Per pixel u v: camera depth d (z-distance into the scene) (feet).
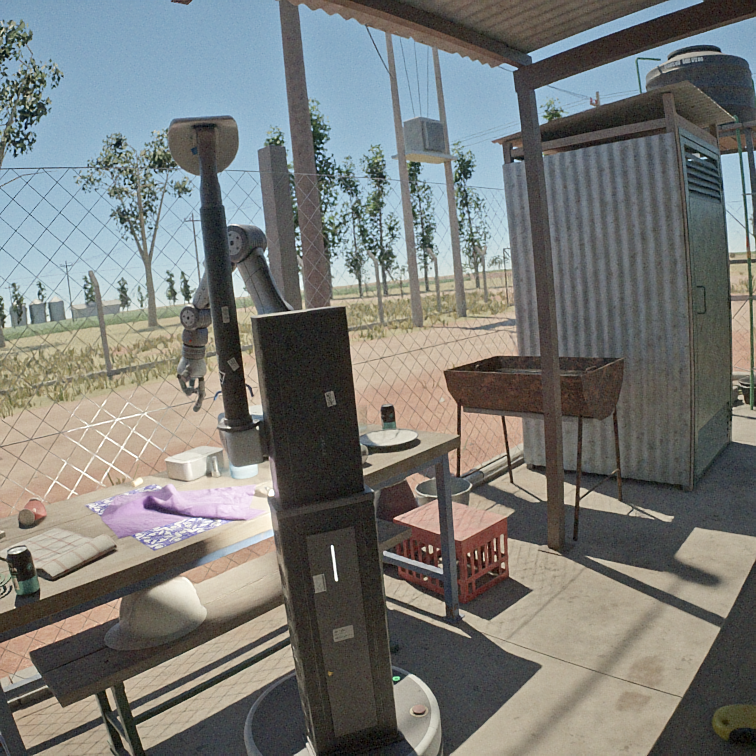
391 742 4.354
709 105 10.463
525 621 7.184
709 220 10.972
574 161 10.951
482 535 7.932
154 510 5.495
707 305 10.808
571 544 9.064
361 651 4.208
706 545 8.323
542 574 8.314
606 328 11.110
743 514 9.100
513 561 8.834
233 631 7.640
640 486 11.070
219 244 3.818
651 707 5.234
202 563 4.884
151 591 5.080
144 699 6.220
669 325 10.223
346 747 4.271
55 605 3.892
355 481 4.111
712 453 11.591
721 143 16.155
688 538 8.654
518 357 11.537
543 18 6.870
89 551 4.436
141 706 6.090
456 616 7.448
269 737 4.538
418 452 6.627
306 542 3.992
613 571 8.076
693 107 10.517
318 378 3.952
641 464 11.051
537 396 9.509
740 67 14.397
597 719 5.229
